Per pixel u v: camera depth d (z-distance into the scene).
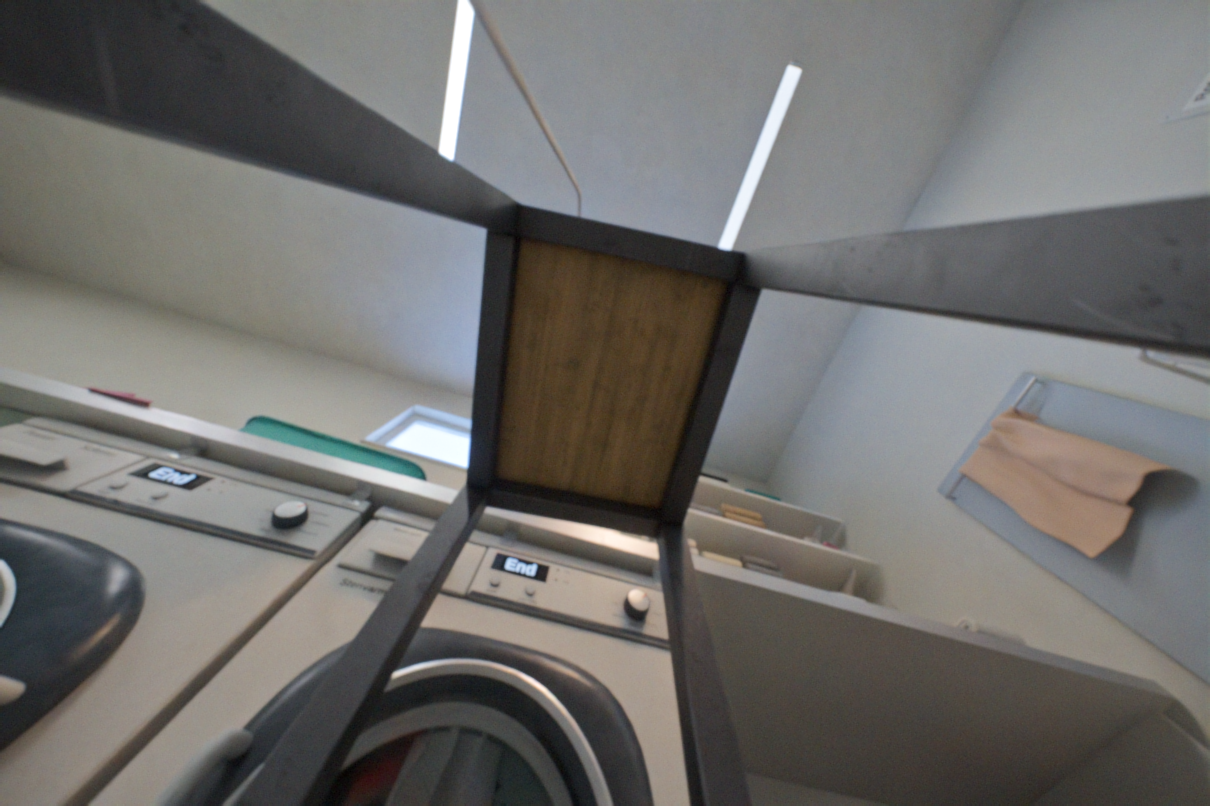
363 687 0.275
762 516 1.837
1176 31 1.156
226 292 2.310
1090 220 0.106
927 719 0.854
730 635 0.784
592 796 0.372
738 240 2.114
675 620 0.387
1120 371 1.053
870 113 1.892
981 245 0.137
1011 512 1.178
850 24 1.776
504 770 0.596
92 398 0.663
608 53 1.844
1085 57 1.396
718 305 0.461
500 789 0.612
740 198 2.000
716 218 2.079
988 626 0.889
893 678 0.812
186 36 0.095
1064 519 1.013
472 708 0.456
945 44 1.790
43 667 0.336
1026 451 1.129
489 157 2.014
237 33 0.106
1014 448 1.160
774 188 2.020
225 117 0.107
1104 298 0.100
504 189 2.064
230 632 0.436
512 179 2.046
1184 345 0.085
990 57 1.801
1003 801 0.951
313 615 0.478
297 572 0.522
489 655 0.456
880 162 1.963
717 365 0.451
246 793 0.216
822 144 1.944
